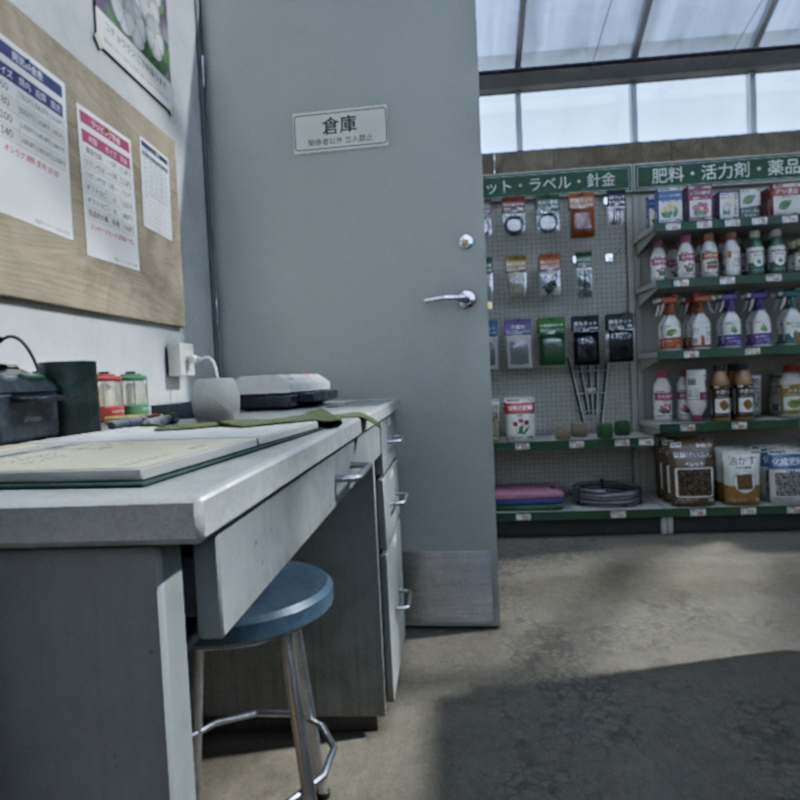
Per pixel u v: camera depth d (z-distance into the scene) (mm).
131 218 1418
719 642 1731
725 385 2900
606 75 3282
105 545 349
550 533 2914
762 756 1225
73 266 1190
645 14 3090
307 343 1928
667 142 3231
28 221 1065
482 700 1482
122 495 350
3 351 1015
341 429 789
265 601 939
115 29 1403
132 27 1483
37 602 361
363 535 1342
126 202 1398
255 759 1291
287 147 1907
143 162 1486
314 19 1877
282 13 1889
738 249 2873
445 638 1840
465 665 1664
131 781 361
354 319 1905
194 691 1096
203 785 1214
